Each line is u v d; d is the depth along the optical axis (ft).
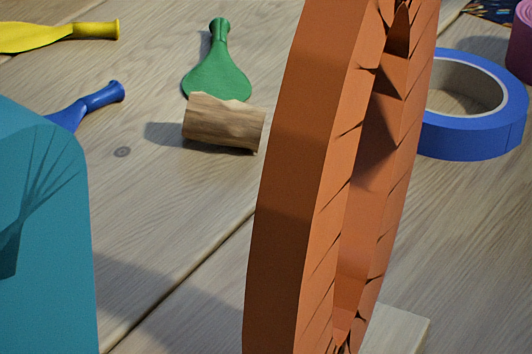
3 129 1.008
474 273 2.426
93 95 2.754
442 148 2.734
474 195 2.648
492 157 2.773
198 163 2.649
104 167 2.604
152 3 3.235
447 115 2.747
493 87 2.916
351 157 1.600
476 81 2.957
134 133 2.721
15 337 1.122
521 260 2.475
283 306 1.584
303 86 1.470
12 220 1.050
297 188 1.501
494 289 2.391
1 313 1.090
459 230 2.539
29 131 1.021
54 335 1.172
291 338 1.611
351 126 1.550
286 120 1.482
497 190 2.672
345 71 1.451
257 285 1.582
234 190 2.581
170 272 2.343
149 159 2.644
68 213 1.112
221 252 2.408
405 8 1.654
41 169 1.054
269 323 1.611
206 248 2.417
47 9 3.158
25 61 2.933
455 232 2.532
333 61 1.454
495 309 2.341
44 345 1.165
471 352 2.234
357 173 1.902
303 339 1.657
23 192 1.047
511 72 3.107
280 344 1.625
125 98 2.836
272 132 1.491
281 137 1.489
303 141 1.480
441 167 2.725
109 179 2.571
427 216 2.569
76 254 1.148
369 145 1.873
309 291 1.606
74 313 1.185
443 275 2.413
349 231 1.939
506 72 2.938
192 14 3.203
